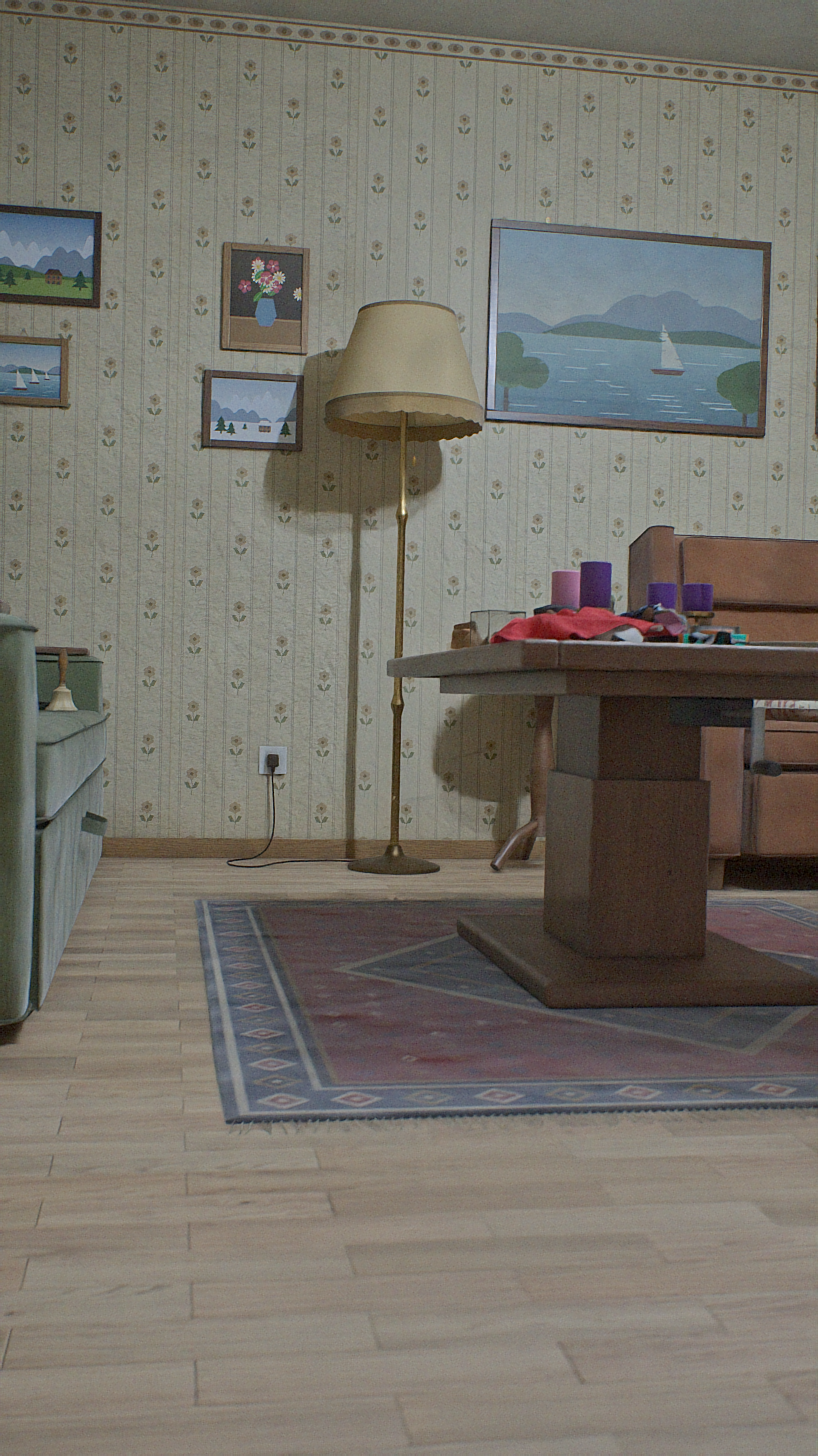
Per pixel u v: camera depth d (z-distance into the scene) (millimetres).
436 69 4407
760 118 4583
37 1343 1090
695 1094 1812
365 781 4425
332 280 4370
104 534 4276
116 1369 1051
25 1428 964
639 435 4542
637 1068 1934
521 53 4449
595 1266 1264
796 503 4635
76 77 4231
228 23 4299
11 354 4211
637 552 4457
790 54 4491
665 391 4536
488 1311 1166
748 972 2406
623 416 4515
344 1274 1234
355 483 4397
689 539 4452
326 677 4397
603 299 4495
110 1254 1266
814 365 4633
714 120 4558
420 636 4442
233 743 4355
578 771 2632
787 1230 1362
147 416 4289
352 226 4376
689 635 2108
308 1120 1673
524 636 2134
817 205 4622
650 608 2504
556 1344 1109
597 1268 1260
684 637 2168
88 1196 1409
